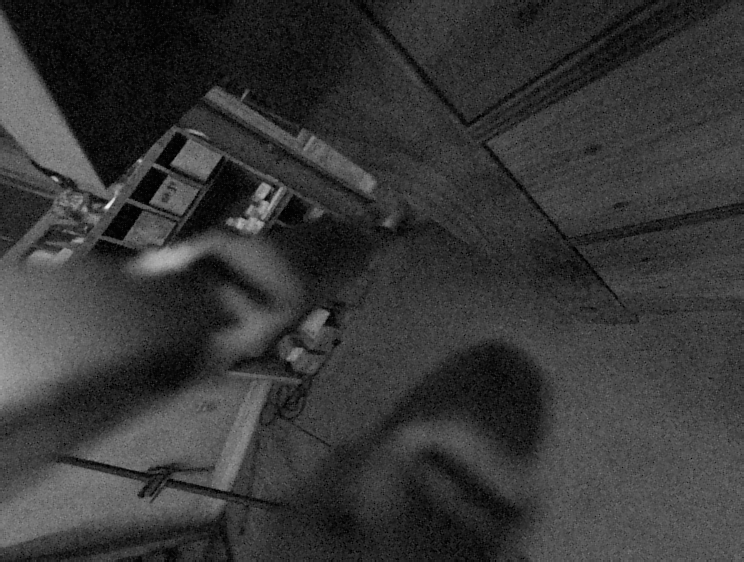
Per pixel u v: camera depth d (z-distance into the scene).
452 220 0.275
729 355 0.399
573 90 0.139
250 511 1.150
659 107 0.137
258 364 1.438
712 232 0.219
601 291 0.378
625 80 0.128
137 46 0.149
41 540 0.997
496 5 0.111
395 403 0.052
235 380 1.577
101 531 1.092
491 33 0.121
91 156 0.170
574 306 0.464
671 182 0.179
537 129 0.161
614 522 0.401
